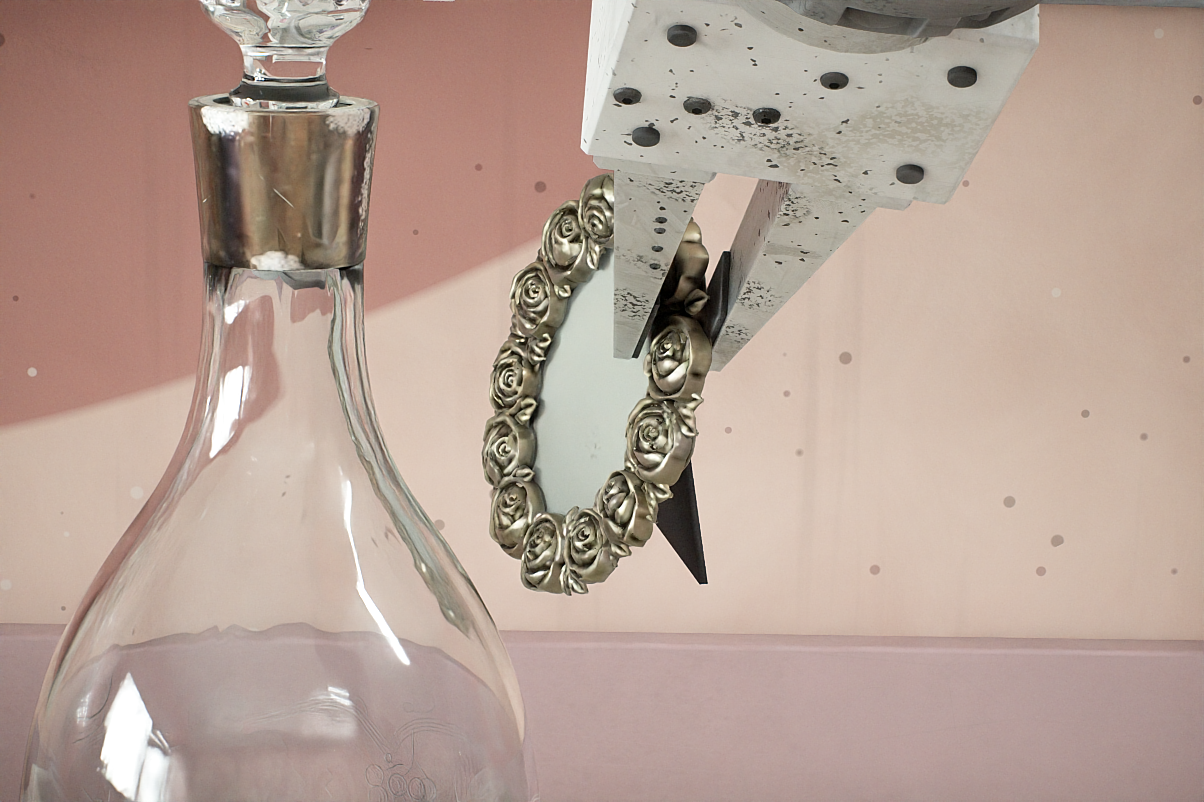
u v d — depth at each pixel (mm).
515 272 920
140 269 914
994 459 939
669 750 930
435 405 928
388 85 905
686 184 662
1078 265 927
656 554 941
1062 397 936
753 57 591
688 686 926
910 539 944
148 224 911
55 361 919
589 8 903
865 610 948
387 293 919
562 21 903
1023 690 931
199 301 917
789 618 948
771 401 932
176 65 901
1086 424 938
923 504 941
